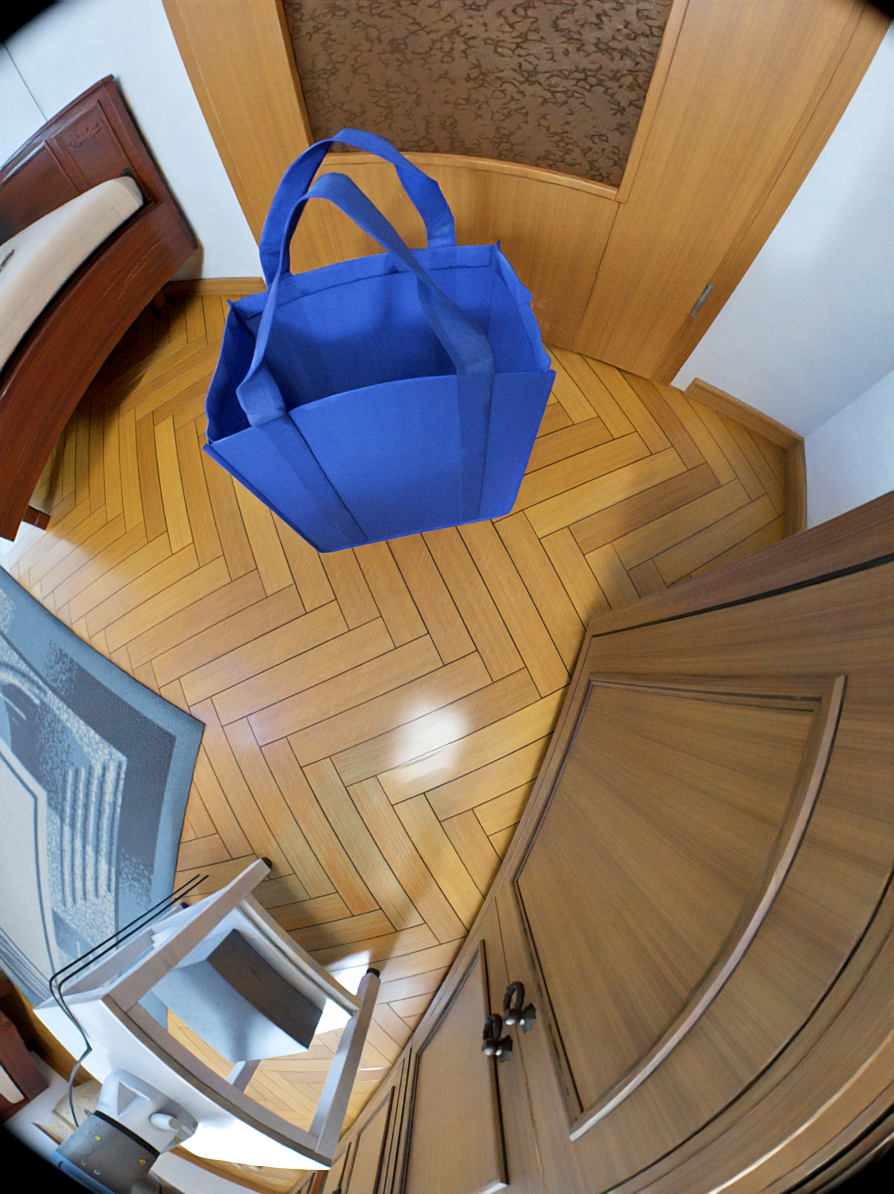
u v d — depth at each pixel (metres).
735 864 0.145
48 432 0.505
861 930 0.058
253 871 0.522
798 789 0.126
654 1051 0.094
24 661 0.631
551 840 0.405
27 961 0.393
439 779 0.624
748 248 0.381
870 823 0.082
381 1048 0.485
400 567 0.691
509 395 0.365
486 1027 0.245
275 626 0.669
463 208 0.500
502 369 0.510
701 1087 0.057
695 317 0.567
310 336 0.461
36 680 0.624
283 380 0.526
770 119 0.158
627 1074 0.094
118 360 0.807
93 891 0.523
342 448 0.407
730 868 0.147
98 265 0.421
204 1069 0.147
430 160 0.408
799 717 0.150
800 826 0.115
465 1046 0.273
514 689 0.654
